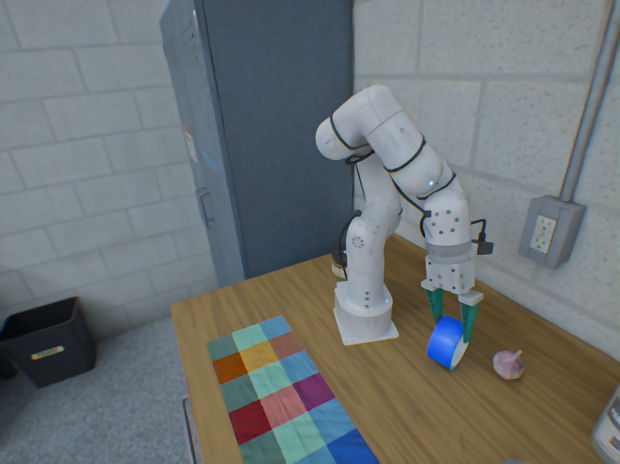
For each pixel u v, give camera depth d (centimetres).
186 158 190.3
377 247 65.5
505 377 61.9
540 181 63.2
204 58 84.8
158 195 191.1
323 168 114.0
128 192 183.1
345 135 58.0
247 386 65.5
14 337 172.3
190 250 213.3
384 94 52.7
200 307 88.9
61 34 144.4
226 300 91.0
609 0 46.7
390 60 90.4
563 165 58.8
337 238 129.2
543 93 58.5
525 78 60.5
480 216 77.8
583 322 62.6
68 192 169.7
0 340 159.7
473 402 59.4
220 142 94.9
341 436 55.4
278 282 97.2
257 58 90.5
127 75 161.9
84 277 189.7
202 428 58.2
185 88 126.1
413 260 98.7
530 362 66.3
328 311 84.4
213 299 91.8
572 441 51.8
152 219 194.8
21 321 177.9
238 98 92.4
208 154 117.3
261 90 94.4
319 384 65.0
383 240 66.4
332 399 61.8
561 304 65.6
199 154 137.8
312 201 117.2
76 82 153.7
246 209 106.9
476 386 62.3
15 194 159.4
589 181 55.7
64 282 185.7
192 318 85.1
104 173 174.1
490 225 76.0
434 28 75.1
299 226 118.9
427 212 55.1
